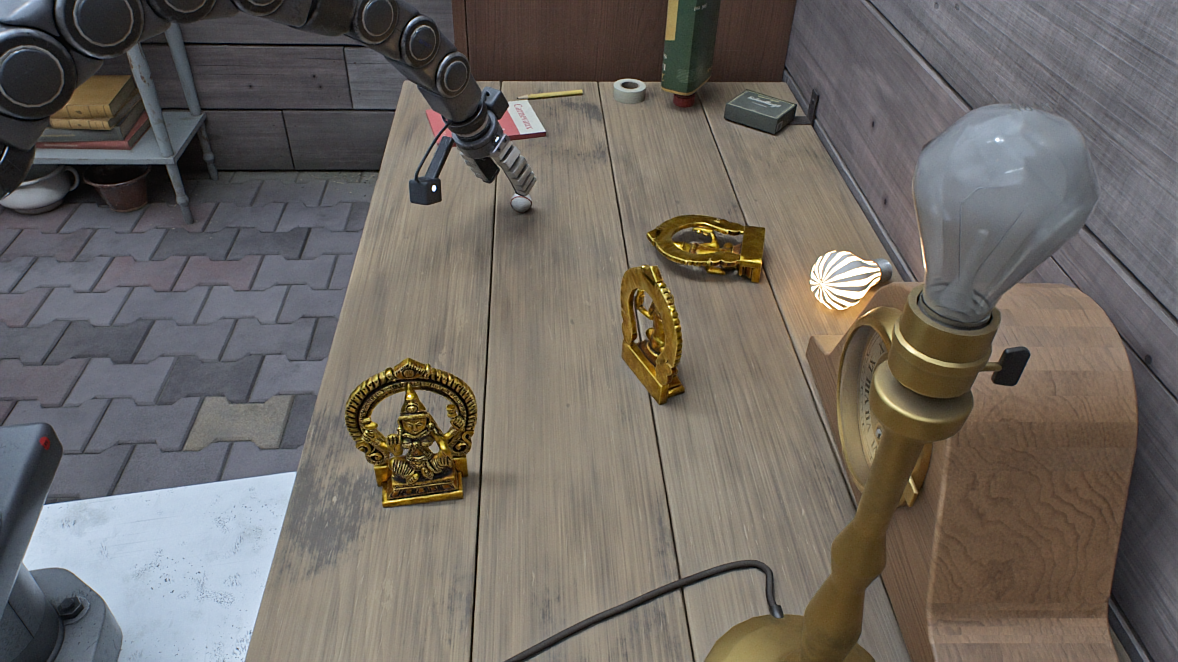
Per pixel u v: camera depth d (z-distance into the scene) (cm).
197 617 75.1
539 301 86.1
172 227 242.4
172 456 175.1
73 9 49.9
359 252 92.0
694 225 94.2
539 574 60.9
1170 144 53.7
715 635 57.6
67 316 209.5
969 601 52.5
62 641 68.1
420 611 58.3
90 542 80.9
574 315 84.5
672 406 74.8
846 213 101.5
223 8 57.6
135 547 80.6
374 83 250.8
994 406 50.0
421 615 58.1
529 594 59.6
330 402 73.9
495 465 68.8
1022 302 53.9
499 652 56.1
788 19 128.9
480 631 57.3
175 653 72.5
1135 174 56.8
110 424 181.6
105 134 228.4
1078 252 62.5
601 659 56.0
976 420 49.8
